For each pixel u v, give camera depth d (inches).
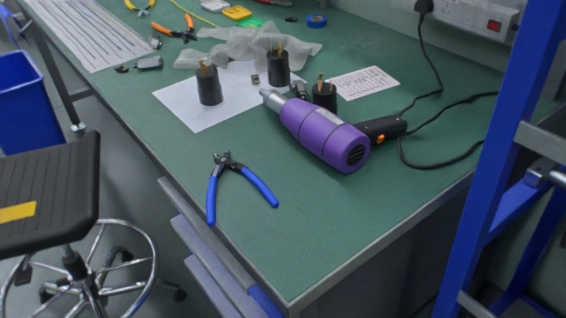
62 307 59.17
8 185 43.01
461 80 38.80
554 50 19.09
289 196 28.77
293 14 52.44
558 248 43.85
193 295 59.49
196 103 38.16
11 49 124.38
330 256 24.89
